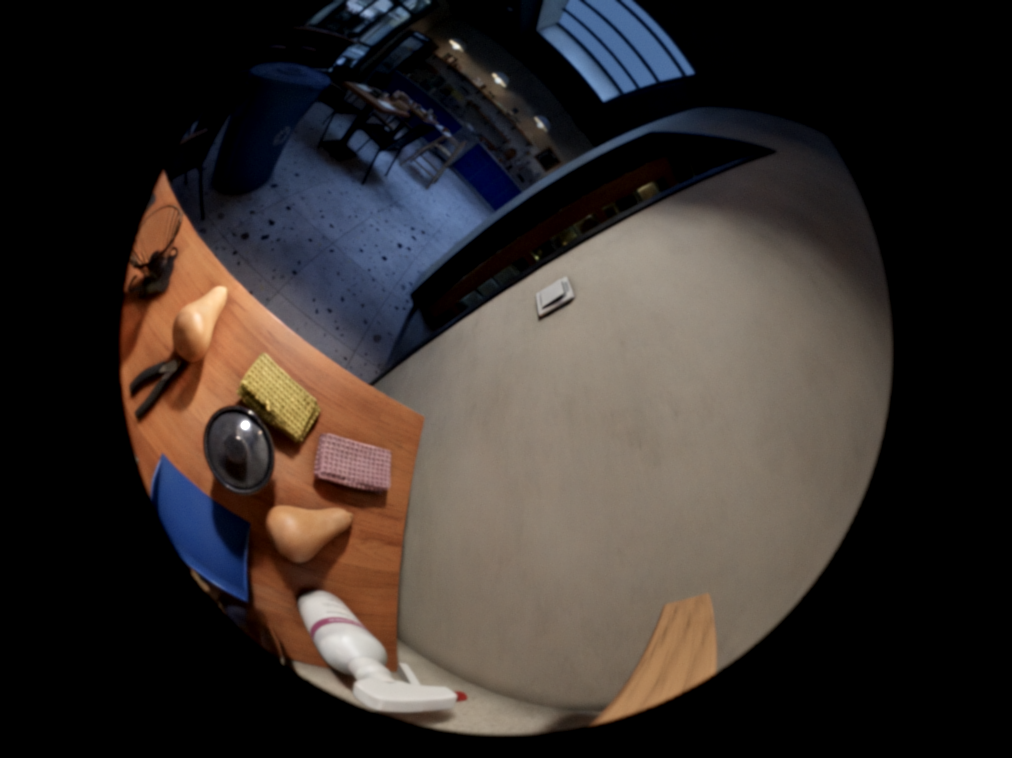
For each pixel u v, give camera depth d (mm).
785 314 153
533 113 3467
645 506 184
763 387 152
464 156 3850
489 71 2640
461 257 1544
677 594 95
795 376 121
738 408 167
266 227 821
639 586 127
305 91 362
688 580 99
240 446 102
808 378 105
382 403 347
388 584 190
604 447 258
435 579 258
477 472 360
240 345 175
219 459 81
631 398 271
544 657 100
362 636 64
